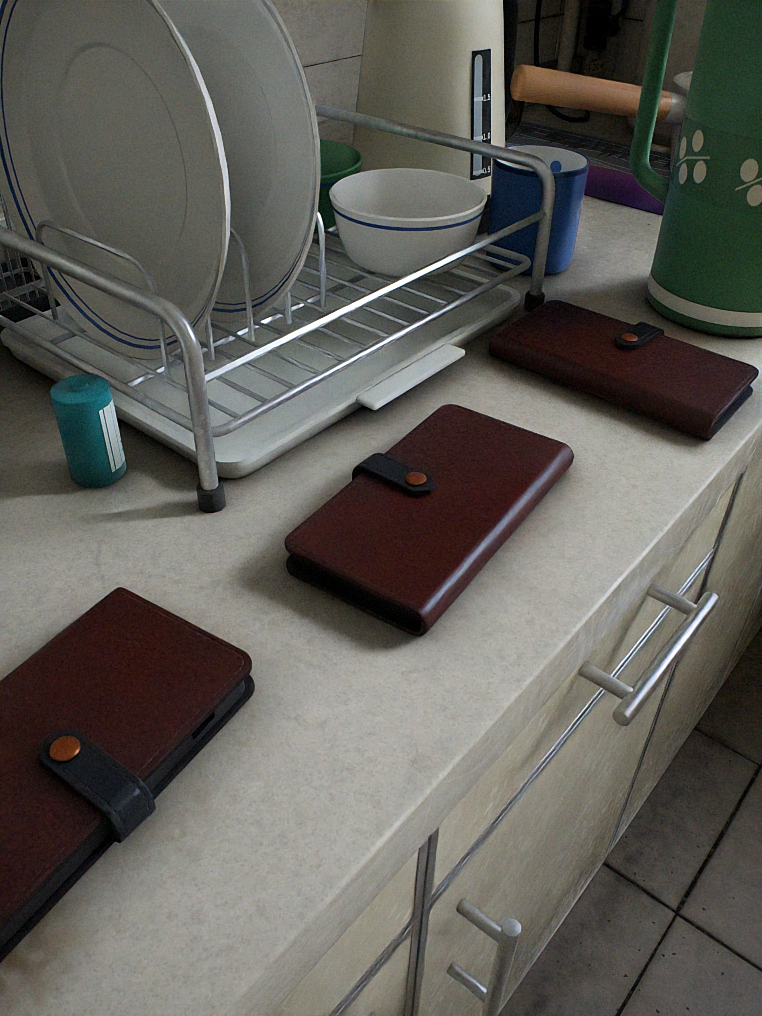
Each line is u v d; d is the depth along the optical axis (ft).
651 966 3.457
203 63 1.664
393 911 1.459
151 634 1.253
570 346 1.989
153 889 1.012
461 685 1.270
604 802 2.810
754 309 2.116
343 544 1.423
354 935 1.349
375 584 1.349
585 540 1.536
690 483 1.679
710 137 1.946
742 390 1.851
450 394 1.926
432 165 2.558
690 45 3.299
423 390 1.937
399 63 2.426
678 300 2.185
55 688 1.170
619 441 1.790
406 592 1.336
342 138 3.198
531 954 3.014
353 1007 1.523
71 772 1.050
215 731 1.181
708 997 3.359
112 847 1.054
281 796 1.117
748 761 4.254
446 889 1.676
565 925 3.591
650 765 3.346
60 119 1.673
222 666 1.208
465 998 2.366
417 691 1.260
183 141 1.460
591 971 3.440
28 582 1.423
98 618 1.276
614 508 1.611
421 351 1.959
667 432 1.821
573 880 3.032
